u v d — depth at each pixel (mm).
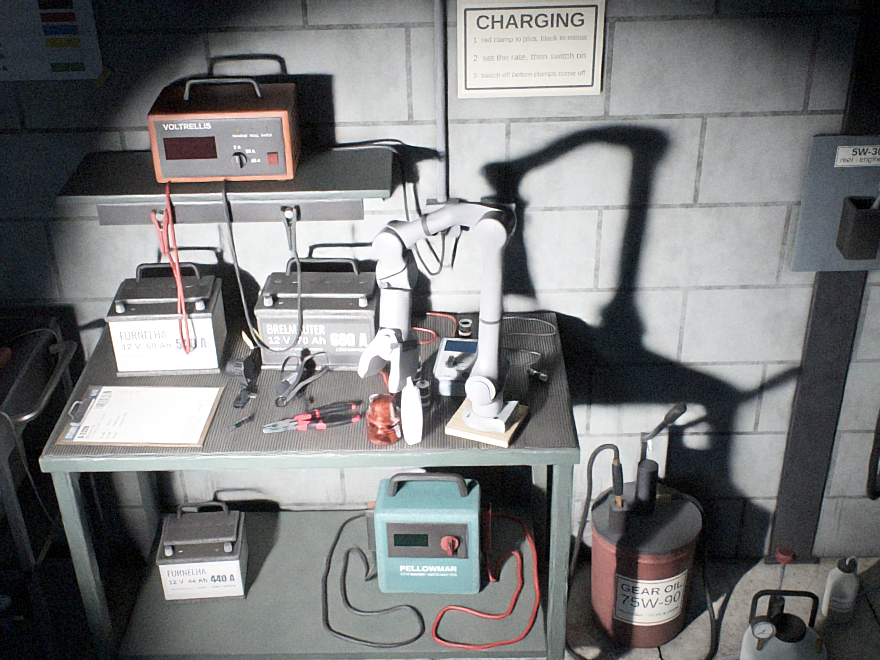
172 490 3162
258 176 2425
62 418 2481
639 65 2527
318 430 2416
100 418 2468
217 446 2376
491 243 2156
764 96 2562
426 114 2589
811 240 2722
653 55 2515
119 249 2773
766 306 2842
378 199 2699
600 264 2784
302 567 2960
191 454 2360
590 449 3076
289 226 2426
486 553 2892
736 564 3255
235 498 3175
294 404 2504
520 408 2440
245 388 2566
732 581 3195
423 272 2799
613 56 2516
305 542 3044
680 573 2871
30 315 2873
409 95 2566
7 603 2902
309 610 2824
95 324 2885
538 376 2563
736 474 3116
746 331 2880
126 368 2612
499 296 2240
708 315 2857
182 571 2802
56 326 2714
